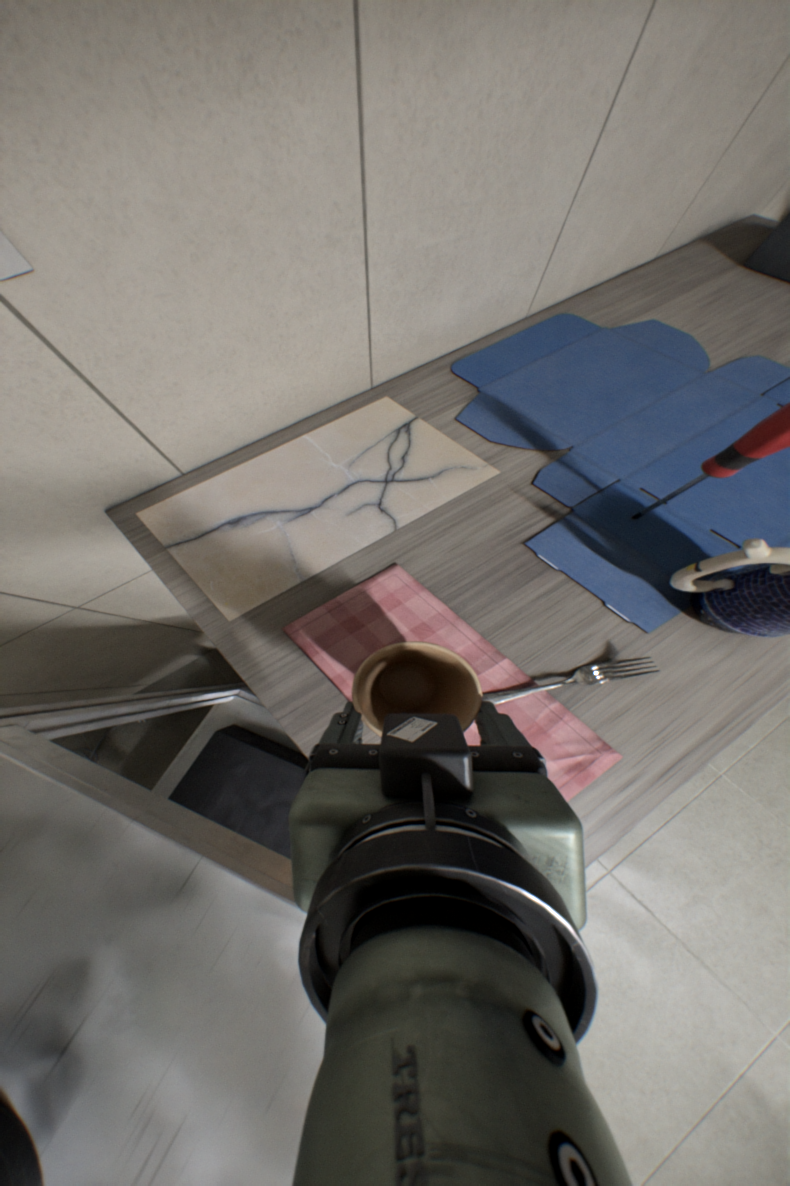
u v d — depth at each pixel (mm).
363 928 83
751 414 430
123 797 308
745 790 912
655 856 865
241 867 273
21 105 176
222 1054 227
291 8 193
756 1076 717
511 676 318
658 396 447
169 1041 230
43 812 285
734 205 573
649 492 391
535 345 494
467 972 65
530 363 481
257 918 253
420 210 320
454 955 68
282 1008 234
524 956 76
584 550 365
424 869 80
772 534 364
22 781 294
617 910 827
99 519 425
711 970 782
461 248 375
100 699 506
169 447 392
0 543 381
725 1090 712
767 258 530
